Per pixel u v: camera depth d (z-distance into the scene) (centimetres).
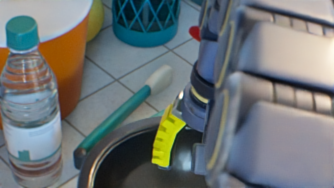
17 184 85.8
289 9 37.0
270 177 28.7
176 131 70.8
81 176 76.6
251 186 28.5
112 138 80.8
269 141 29.7
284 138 30.0
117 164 82.4
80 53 88.5
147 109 97.3
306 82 32.7
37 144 80.1
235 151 29.6
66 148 90.7
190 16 112.2
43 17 81.6
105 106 96.6
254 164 28.8
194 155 60.2
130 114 95.2
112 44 105.2
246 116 30.6
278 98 31.4
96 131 90.1
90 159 78.3
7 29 71.0
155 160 73.9
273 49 33.6
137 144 83.5
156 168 85.8
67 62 86.3
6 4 81.7
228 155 30.7
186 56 105.7
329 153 30.2
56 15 82.3
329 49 34.9
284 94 31.6
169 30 105.2
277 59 33.1
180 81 101.9
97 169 78.4
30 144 79.8
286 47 34.0
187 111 67.7
